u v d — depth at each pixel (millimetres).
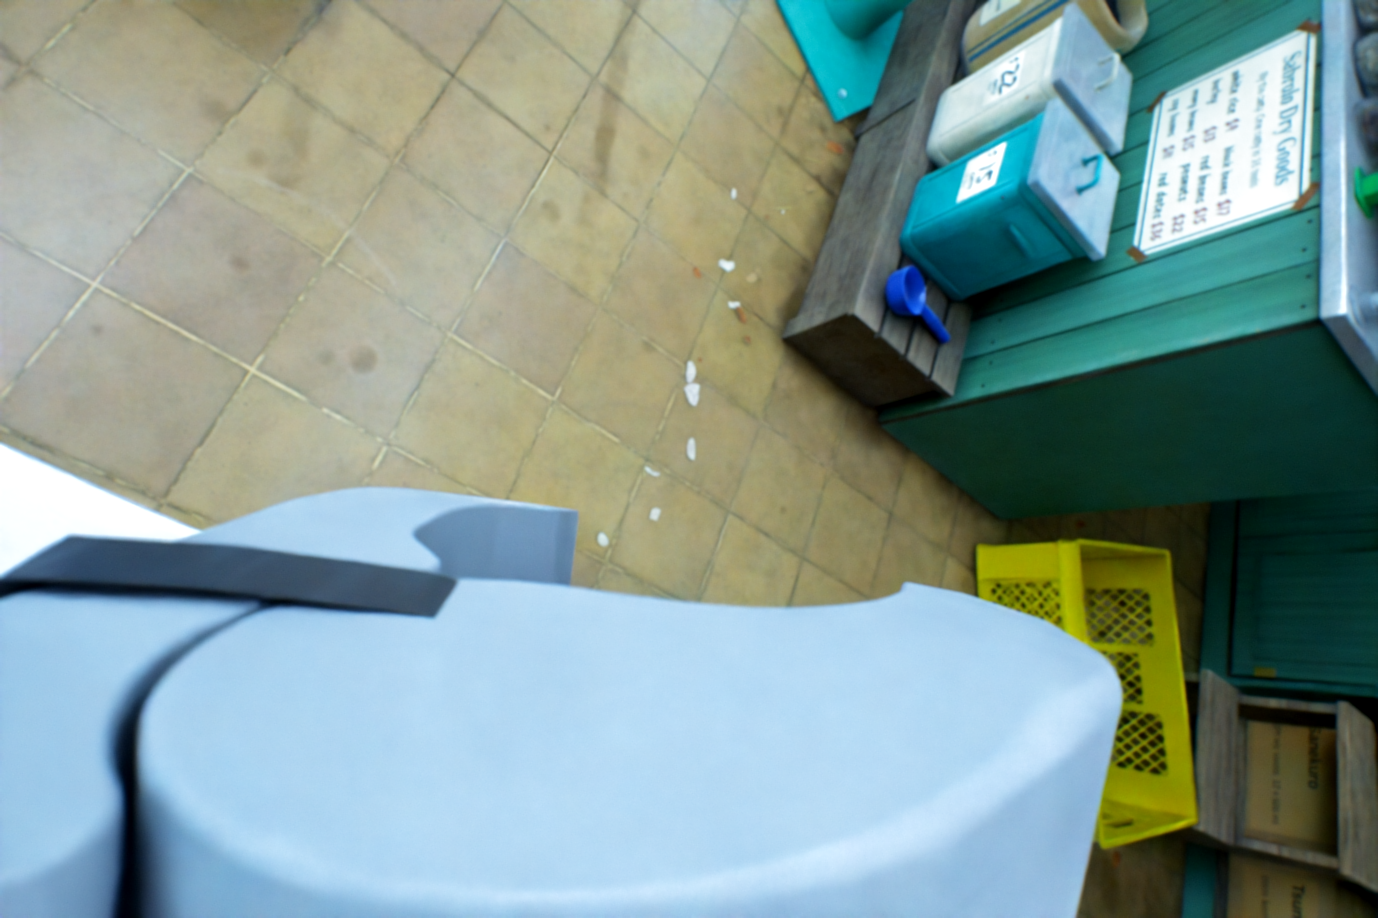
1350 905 1923
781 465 1560
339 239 1149
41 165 963
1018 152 1369
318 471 1081
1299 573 2252
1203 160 1383
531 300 1309
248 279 1072
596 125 1444
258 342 1066
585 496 1305
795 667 62
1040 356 1448
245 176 1092
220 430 1023
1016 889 55
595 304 1379
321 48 1181
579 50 1451
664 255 1483
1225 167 1337
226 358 1041
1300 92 1295
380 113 1216
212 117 1080
